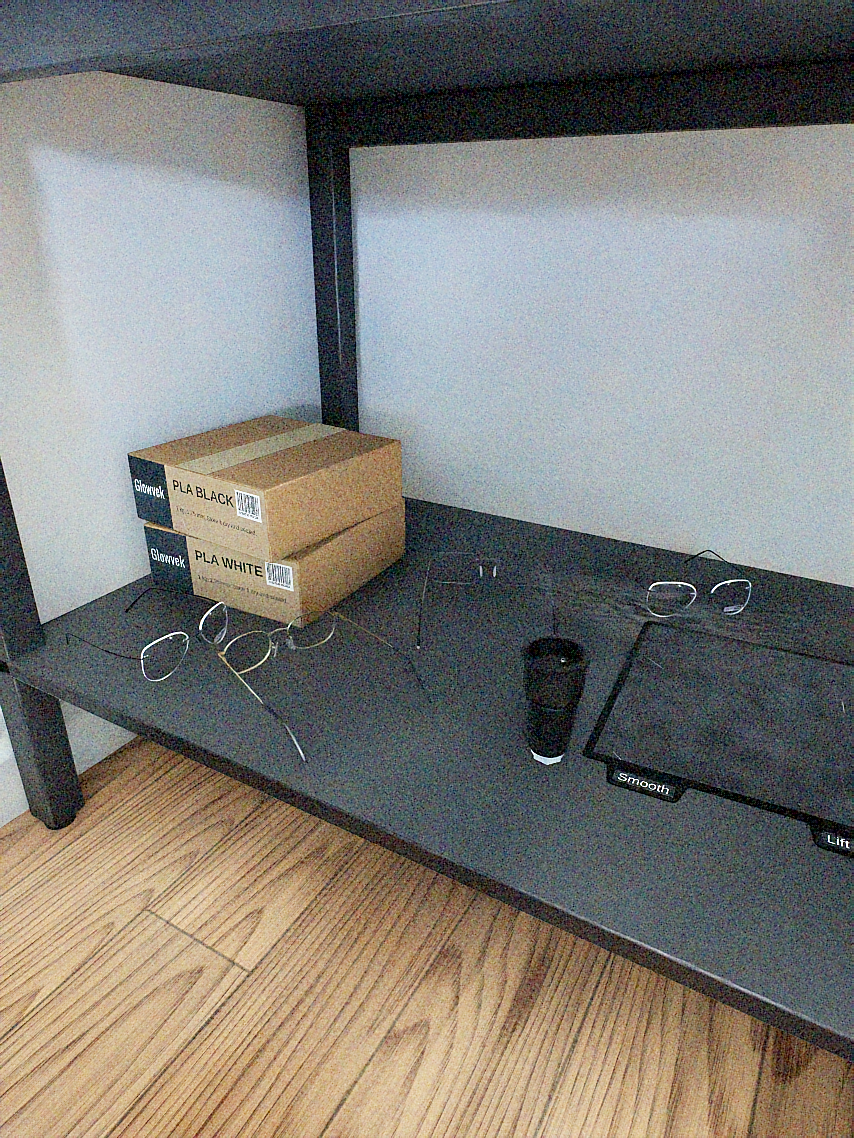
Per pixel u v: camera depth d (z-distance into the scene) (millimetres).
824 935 440
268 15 353
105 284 800
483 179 938
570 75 746
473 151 932
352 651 726
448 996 638
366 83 792
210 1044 601
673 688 667
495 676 687
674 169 828
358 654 722
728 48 624
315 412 1152
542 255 935
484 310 999
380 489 841
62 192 739
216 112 876
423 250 1012
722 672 690
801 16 522
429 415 1101
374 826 520
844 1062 588
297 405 1113
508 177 922
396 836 512
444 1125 548
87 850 785
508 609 804
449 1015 623
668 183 836
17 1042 602
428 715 634
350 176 1027
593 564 907
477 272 985
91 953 675
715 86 722
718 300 853
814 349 823
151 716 632
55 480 799
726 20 534
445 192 968
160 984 648
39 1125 547
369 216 1034
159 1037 606
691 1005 631
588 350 949
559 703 540
